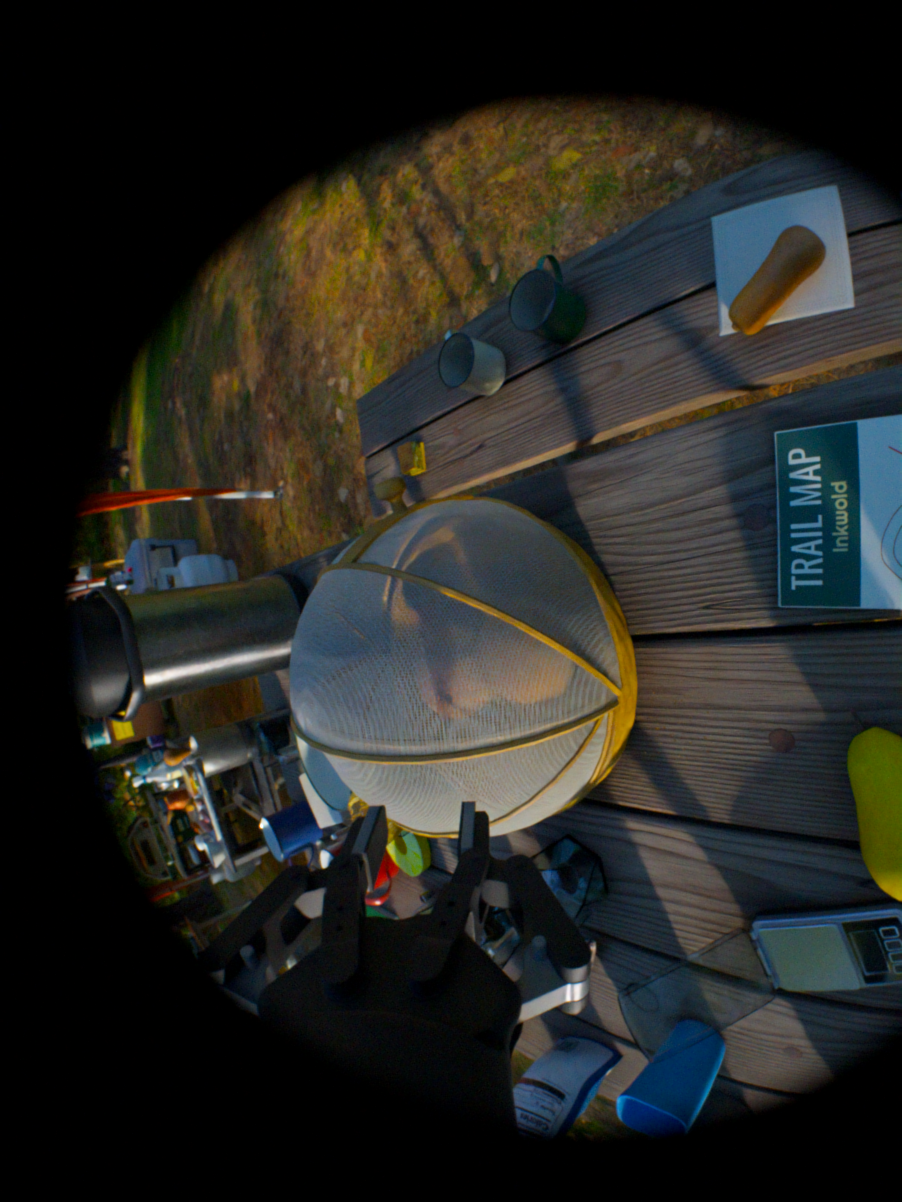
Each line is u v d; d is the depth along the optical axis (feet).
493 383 2.457
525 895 0.547
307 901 0.536
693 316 1.873
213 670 1.737
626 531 1.092
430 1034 0.314
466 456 2.759
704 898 1.140
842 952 0.893
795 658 0.924
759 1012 1.099
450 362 2.460
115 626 1.418
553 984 0.454
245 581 1.947
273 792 5.627
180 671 1.619
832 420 0.811
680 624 1.054
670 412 2.047
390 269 4.990
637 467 1.049
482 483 3.023
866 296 1.504
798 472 0.846
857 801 0.791
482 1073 0.312
